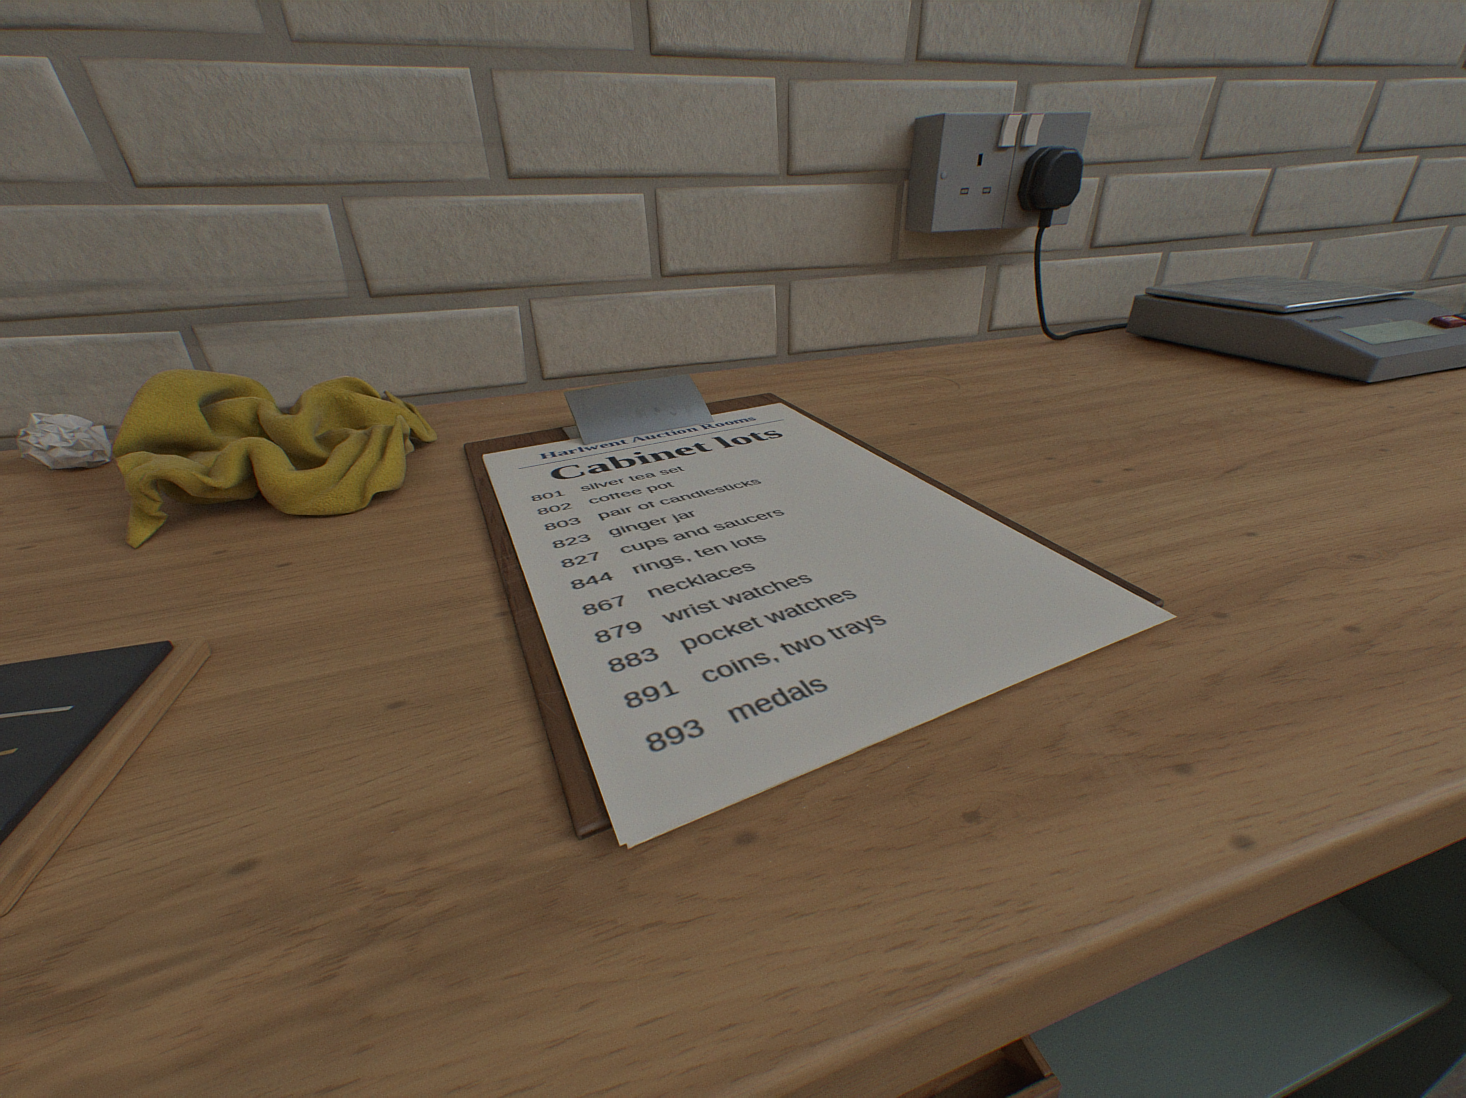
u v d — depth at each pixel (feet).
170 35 1.263
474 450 1.334
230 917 0.497
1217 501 1.069
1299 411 1.447
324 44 1.335
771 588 0.845
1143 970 0.515
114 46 1.247
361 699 0.704
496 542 0.983
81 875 0.534
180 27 1.259
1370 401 1.491
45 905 0.513
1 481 1.284
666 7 1.482
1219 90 2.058
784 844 0.537
